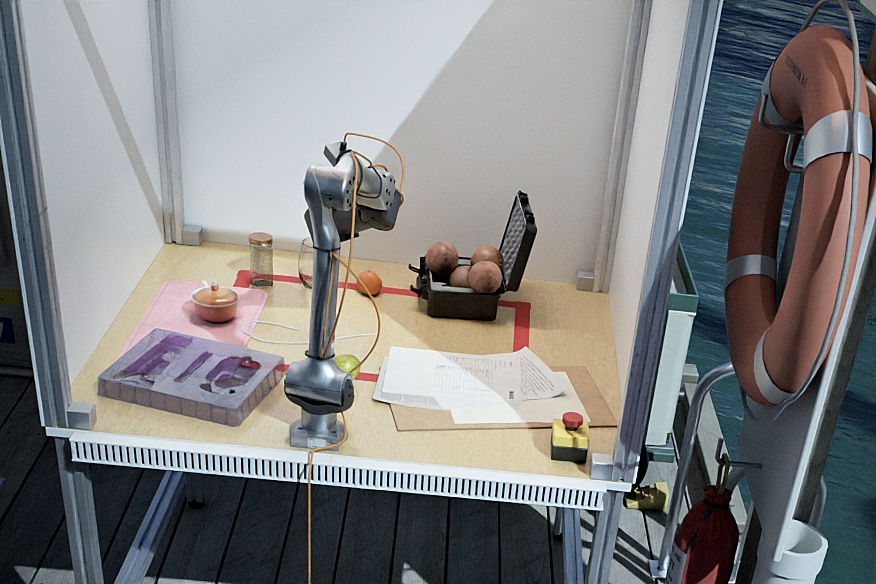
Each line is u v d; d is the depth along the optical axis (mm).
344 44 2662
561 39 2676
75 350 2289
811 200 1744
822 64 1771
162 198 2803
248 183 2831
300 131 2767
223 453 2175
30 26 1935
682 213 1981
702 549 2320
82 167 2239
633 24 2627
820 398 1973
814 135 1744
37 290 2018
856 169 1682
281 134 2769
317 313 2123
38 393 2119
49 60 2029
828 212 1720
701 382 3046
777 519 2148
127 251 2568
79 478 2235
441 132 2783
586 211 2907
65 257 2190
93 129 2282
